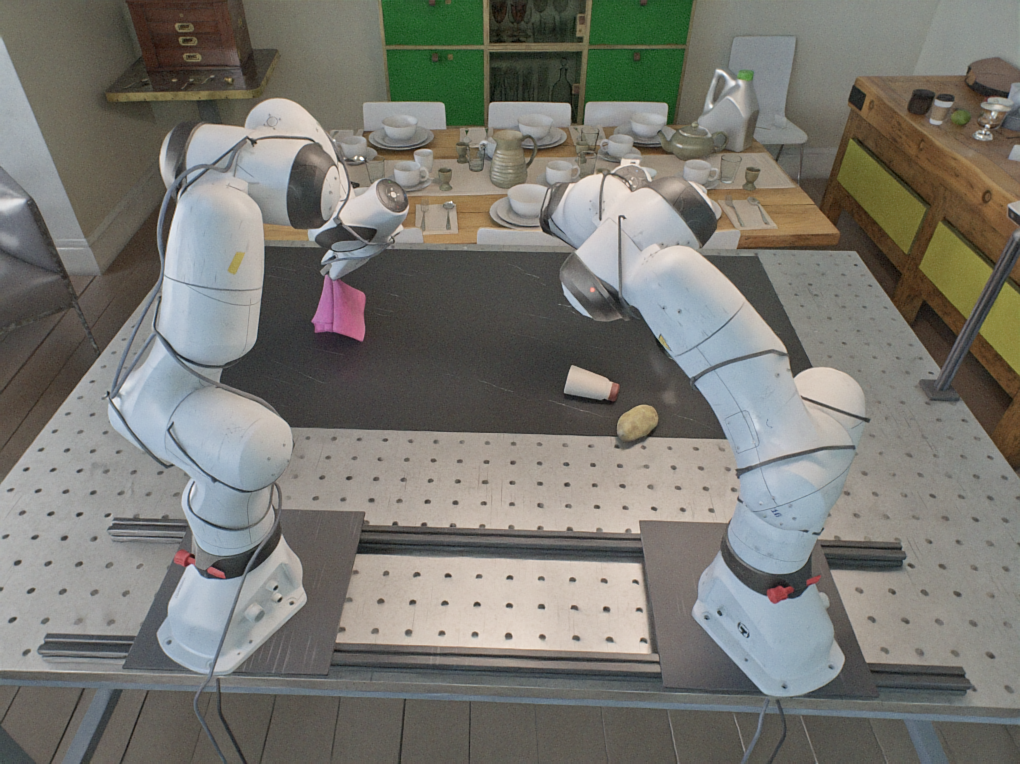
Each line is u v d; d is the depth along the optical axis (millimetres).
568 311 1763
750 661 1005
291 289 1839
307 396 1511
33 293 2610
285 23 3767
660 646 1032
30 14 2975
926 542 1235
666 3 3384
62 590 1151
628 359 1612
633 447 1398
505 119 2960
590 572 1173
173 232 805
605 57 3533
